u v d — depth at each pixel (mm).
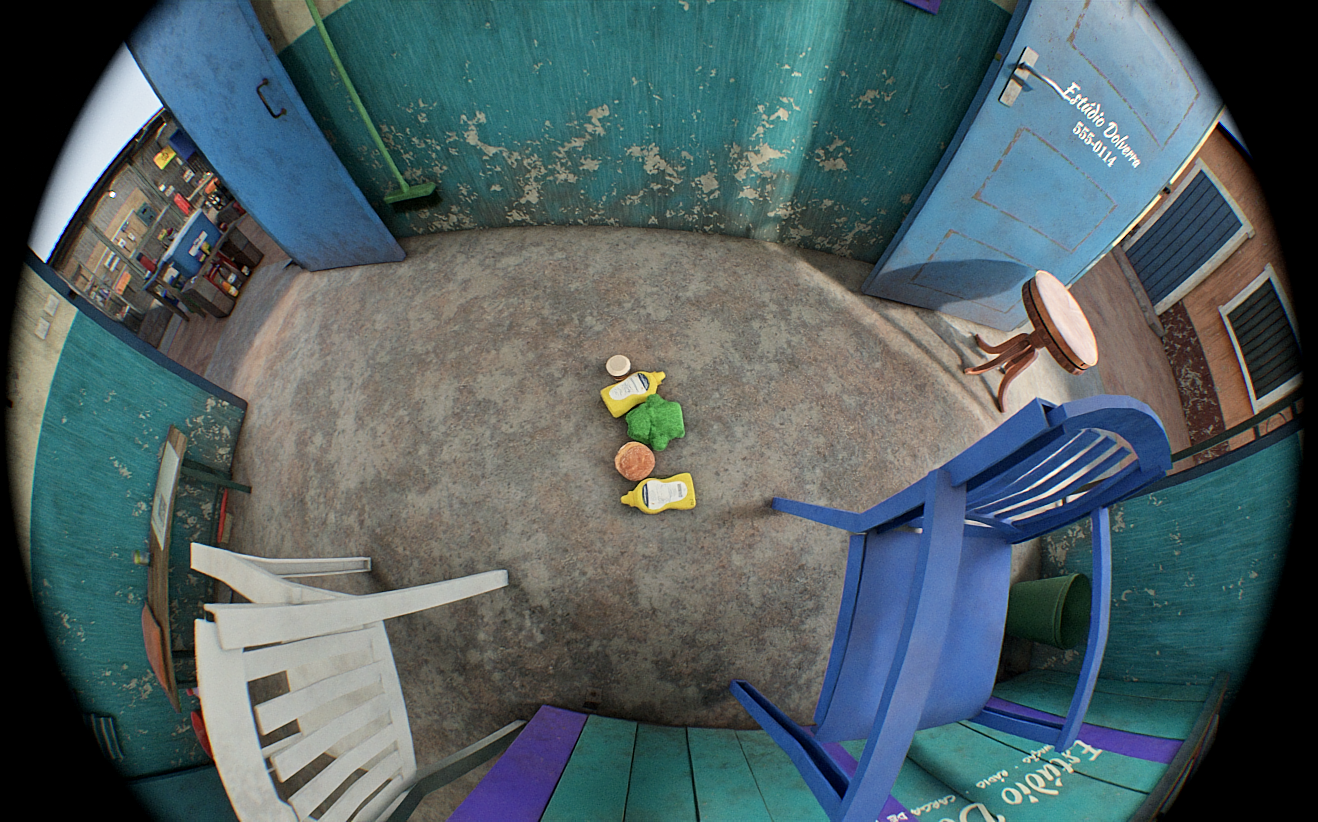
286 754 129
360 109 666
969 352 1122
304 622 273
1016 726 266
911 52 458
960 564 487
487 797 314
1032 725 234
